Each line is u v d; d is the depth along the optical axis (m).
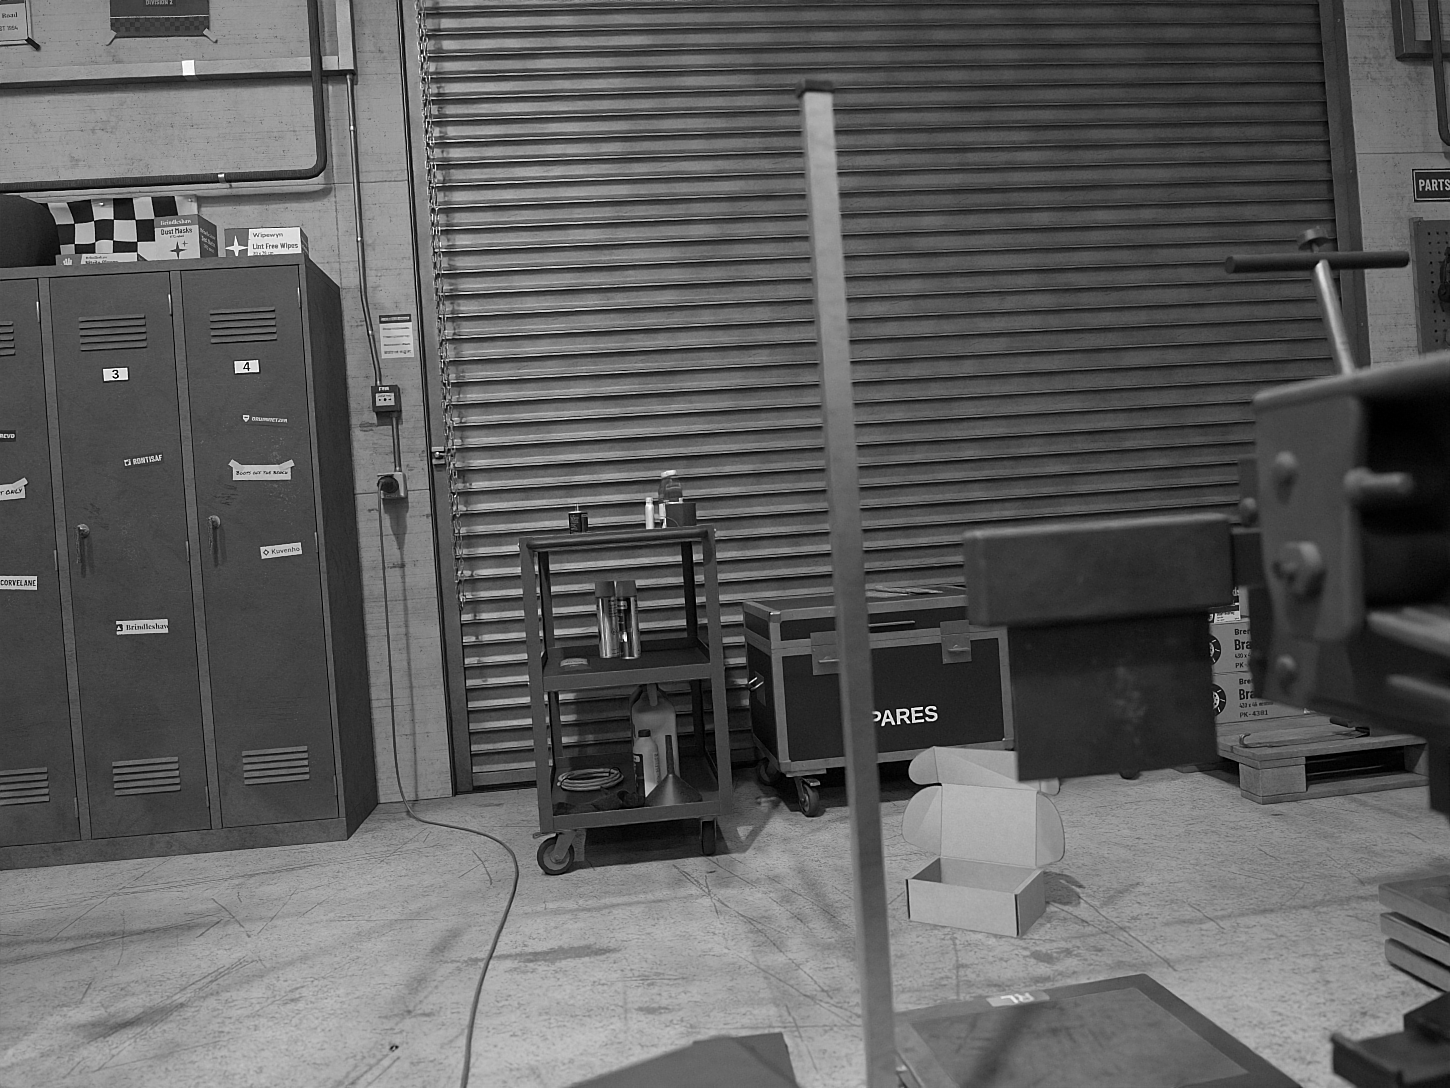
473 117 3.744
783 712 3.084
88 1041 1.925
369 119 3.636
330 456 3.339
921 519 3.937
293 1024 1.952
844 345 1.200
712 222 3.847
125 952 2.372
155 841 3.147
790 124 3.878
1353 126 4.036
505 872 2.793
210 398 3.157
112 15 3.534
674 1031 1.831
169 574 3.147
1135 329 4.023
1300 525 0.893
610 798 2.764
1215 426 4.061
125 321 3.129
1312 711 1.070
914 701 3.135
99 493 3.124
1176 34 4.039
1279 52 4.085
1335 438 0.842
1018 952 2.057
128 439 3.132
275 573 3.181
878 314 3.910
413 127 3.705
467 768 3.740
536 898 2.572
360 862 2.968
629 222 3.809
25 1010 2.079
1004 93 3.966
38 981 2.227
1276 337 4.080
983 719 3.161
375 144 3.639
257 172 3.508
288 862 3.012
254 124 3.594
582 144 3.798
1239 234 4.071
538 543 2.619
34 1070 1.820
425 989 2.075
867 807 1.205
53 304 3.106
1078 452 3.993
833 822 3.051
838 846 2.821
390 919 2.488
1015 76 3.970
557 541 2.625
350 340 3.632
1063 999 1.736
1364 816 2.729
